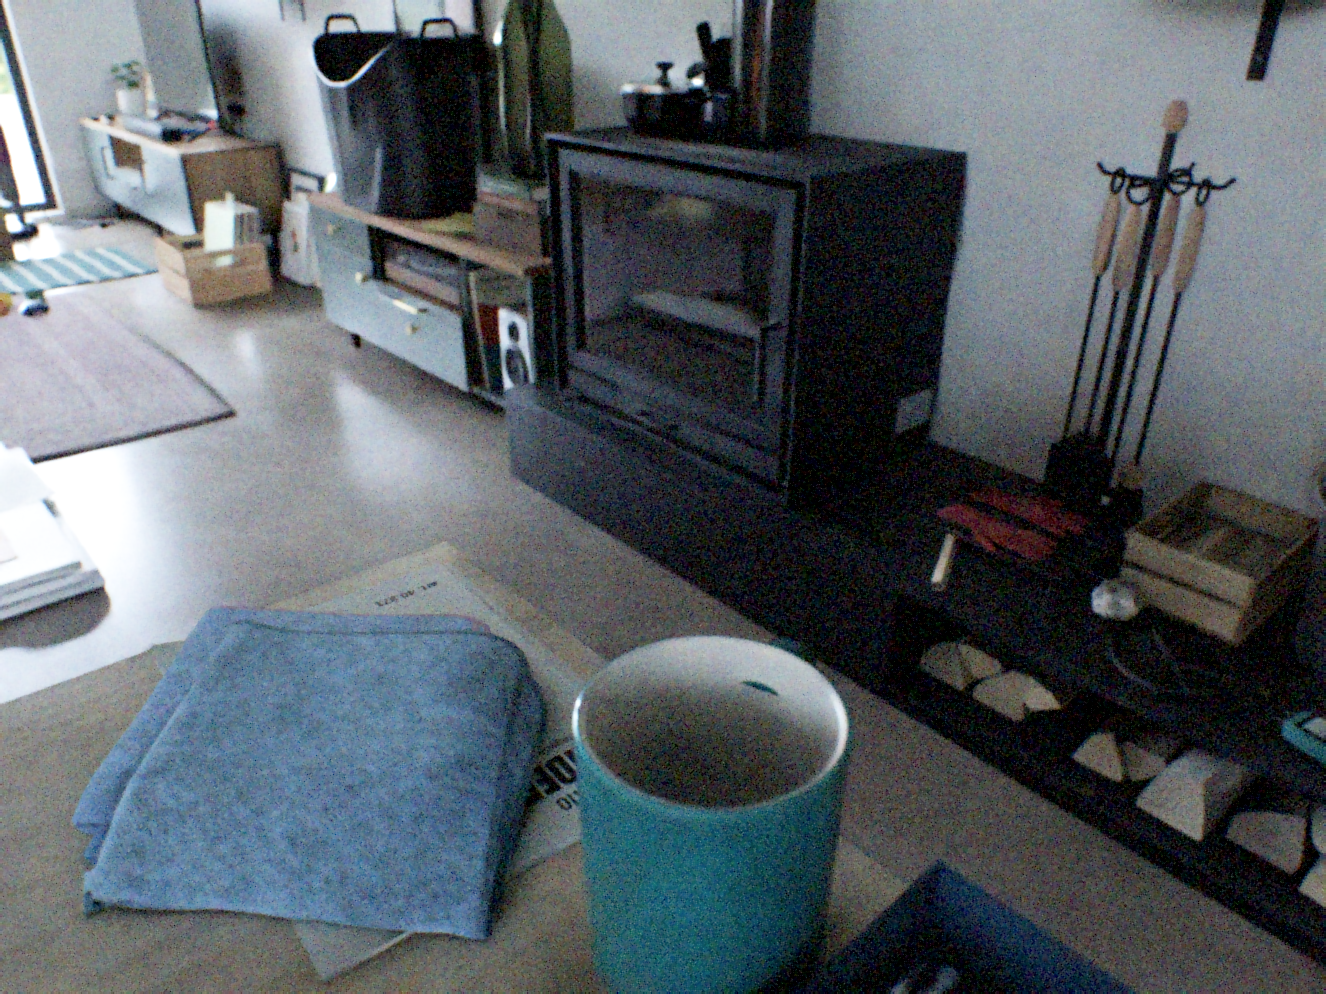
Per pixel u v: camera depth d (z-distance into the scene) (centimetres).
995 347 187.4
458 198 276.2
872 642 162.8
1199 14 145.2
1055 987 28.8
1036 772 145.1
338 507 227.4
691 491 188.0
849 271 165.1
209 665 41.0
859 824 140.7
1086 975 27.8
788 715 31.2
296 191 408.2
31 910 33.5
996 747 149.9
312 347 330.4
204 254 367.9
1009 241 178.8
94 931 32.8
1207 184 136.9
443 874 33.0
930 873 30.5
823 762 29.9
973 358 191.8
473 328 258.8
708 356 184.7
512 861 35.2
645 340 197.8
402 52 251.4
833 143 185.2
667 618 187.1
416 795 34.9
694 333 185.8
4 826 36.9
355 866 33.1
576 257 205.5
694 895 26.0
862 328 173.0
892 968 30.8
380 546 211.3
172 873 32.8
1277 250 146.6
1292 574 147.6
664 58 231.5
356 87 261.7
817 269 159.5
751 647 31.1
